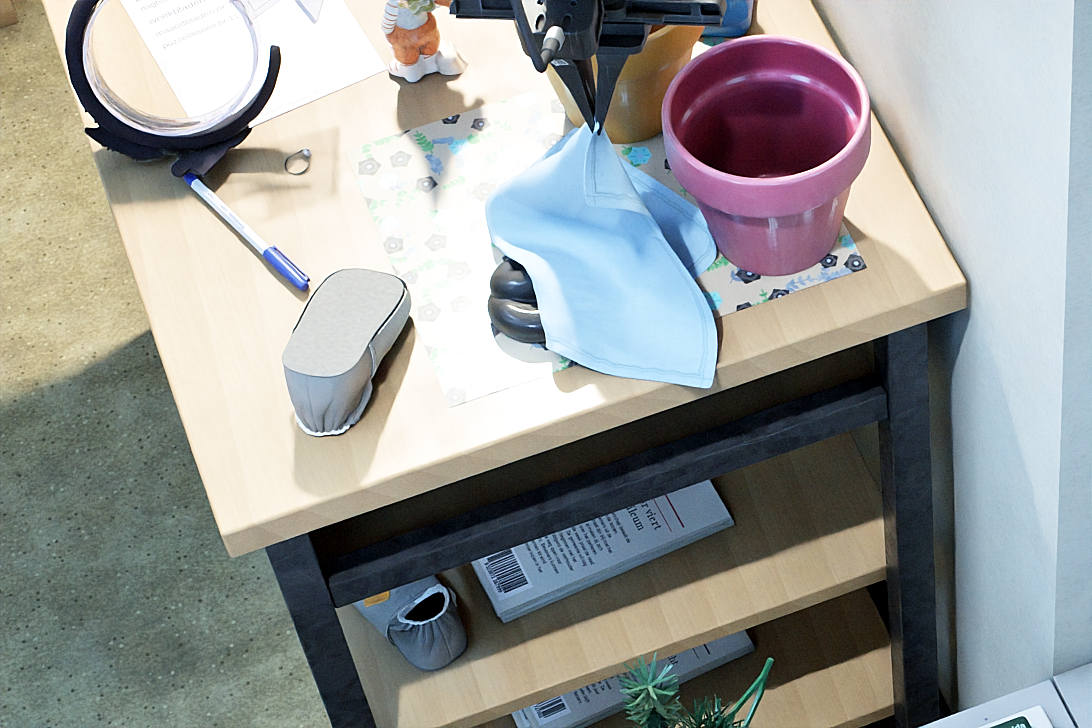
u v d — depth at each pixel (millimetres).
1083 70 1663
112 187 2093
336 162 2102
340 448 1961
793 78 2014
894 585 2372
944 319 2154
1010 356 2010
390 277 2009
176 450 2906
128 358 2972
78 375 2960
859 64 2131
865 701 2571
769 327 2013
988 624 2370
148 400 2941
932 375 2253
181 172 2080
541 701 2338
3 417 2932
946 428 2270
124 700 2745
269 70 2068
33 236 3064
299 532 1954
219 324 2021
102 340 2985
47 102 3170
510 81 2143
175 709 2739
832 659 2595
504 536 2092
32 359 2973
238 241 2062
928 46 1933
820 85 2009
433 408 1978
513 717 2555
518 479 2142
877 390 2145
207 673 2761
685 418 2170
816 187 1933
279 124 2124
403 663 2339
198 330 2018
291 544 1993
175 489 2880
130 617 2797
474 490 2137
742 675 2587
